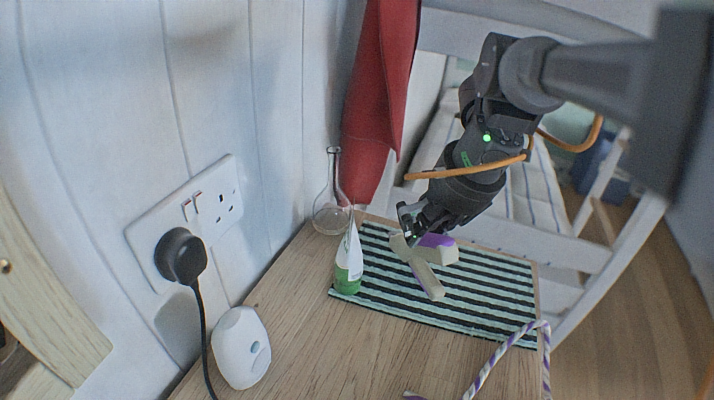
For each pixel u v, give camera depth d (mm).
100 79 169
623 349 1093
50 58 129
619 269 738
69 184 169
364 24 488
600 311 1280
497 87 220
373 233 553
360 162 629
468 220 419
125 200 219
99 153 186
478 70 255
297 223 561
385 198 912
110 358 224
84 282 193
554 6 534
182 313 317
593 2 468
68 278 178
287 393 323
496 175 294
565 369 1047
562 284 855
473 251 531
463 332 400
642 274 1481
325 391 329
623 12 450
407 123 1374
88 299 198
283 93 399
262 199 428
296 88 426
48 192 154
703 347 1005
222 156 324
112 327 225
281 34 351
